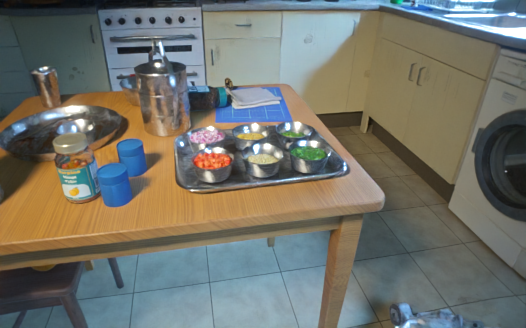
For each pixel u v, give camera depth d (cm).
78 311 89.0
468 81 161.3
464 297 136.5
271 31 223.6
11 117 99.2
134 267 148.7
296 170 75.8
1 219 60.4
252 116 101.3
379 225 174.5
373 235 168.1
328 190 69.6
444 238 166.5
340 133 266.4
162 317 128.1
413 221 177.4
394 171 219.3
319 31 229.6
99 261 151.2
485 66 150.7
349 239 74.8
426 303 134.3
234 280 143.5
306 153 75.6
